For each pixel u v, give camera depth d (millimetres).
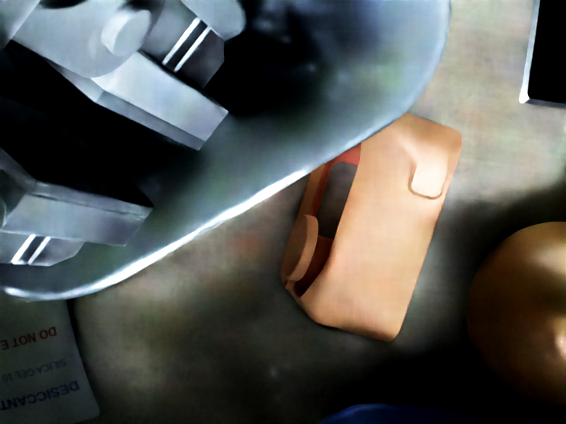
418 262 305
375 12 220
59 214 102
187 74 115
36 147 106
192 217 206
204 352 355
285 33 285
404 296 306
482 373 382
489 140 365
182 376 355
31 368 330
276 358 362
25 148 101
